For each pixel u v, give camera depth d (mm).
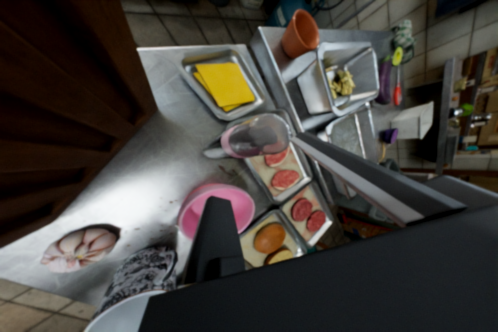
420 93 939
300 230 407
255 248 308
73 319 768
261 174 304
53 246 142
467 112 1004
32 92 58
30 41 55
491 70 1579
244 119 247
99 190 173
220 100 232
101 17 61
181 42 887
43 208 137
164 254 189
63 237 153
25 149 72
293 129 317
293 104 284
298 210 369
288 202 364
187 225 211
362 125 429
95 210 173
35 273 154
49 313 717
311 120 321
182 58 189
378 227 1958
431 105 634
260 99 276
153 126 195
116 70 89
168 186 214
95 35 64
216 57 222
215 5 963
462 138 1111
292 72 272
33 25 53
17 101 64
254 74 251
